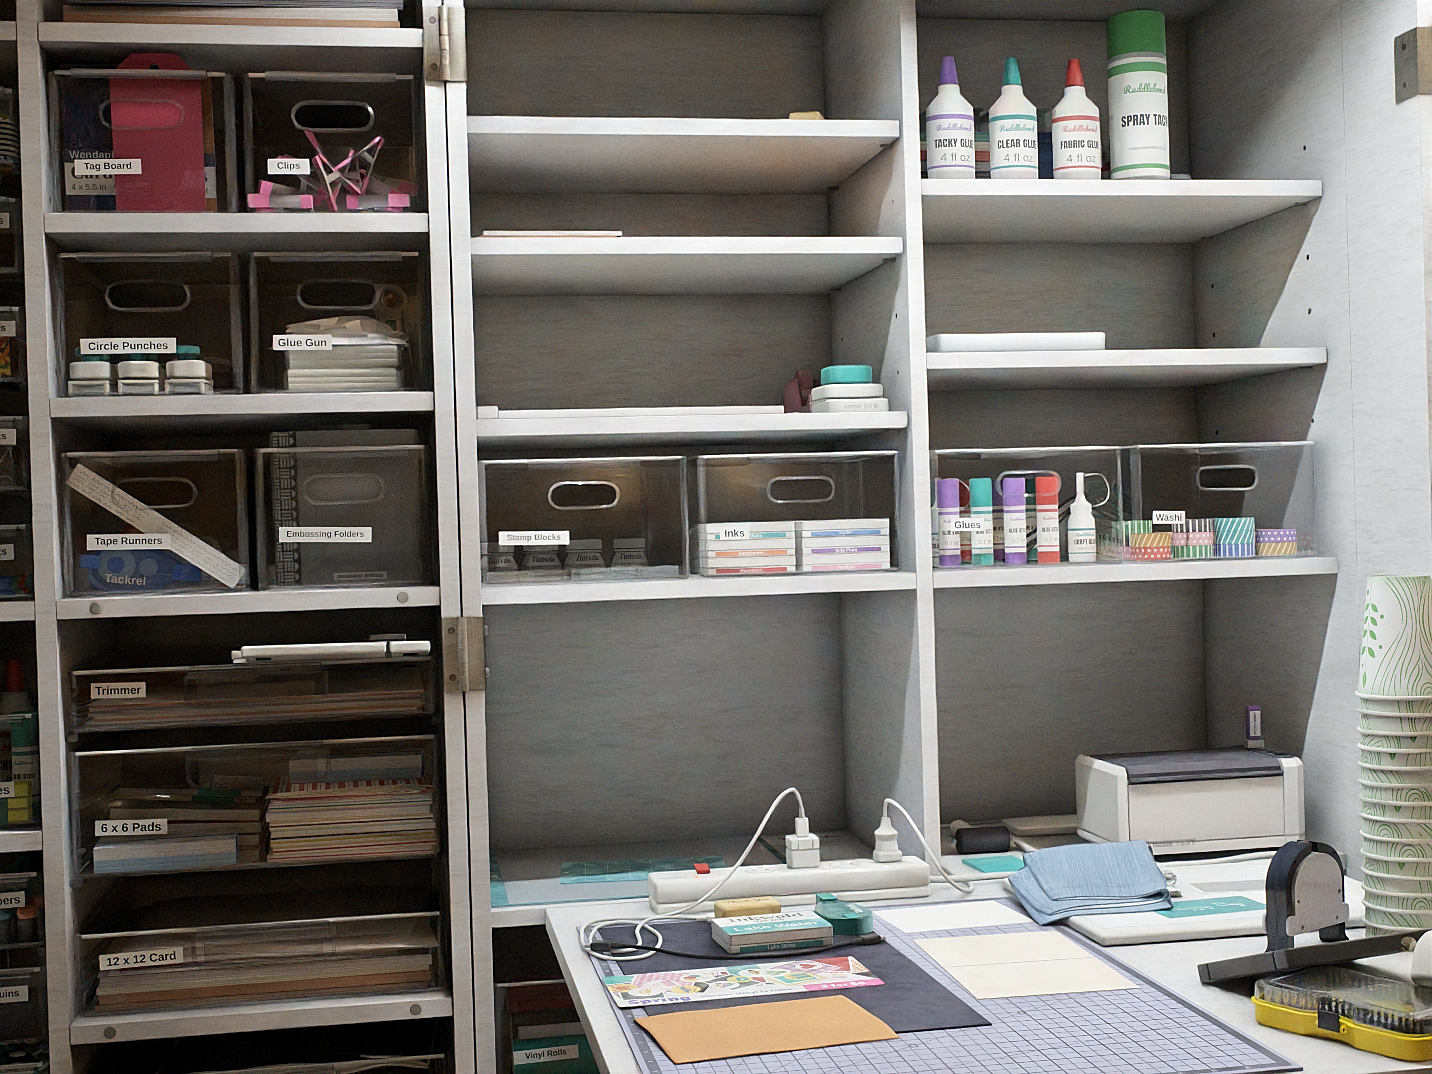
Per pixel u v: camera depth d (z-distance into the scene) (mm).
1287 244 2149
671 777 2278
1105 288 2380
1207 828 2043
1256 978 1525
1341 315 2032
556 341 2253
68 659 1685
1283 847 1609
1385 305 1941
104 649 1890
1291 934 1578
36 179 1628
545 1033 1984
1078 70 2047
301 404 1669
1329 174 2048
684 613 2281
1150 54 2050
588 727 2259
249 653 1582
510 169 2087
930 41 2338
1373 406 1971
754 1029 1390
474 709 1695
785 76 2304
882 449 2090
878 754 2150
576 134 1913
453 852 1691
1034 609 2363
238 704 1691
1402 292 1908
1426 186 1867
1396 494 1931
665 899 1840
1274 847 2078
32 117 1627
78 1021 1647
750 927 1668
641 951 1667
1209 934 1664
